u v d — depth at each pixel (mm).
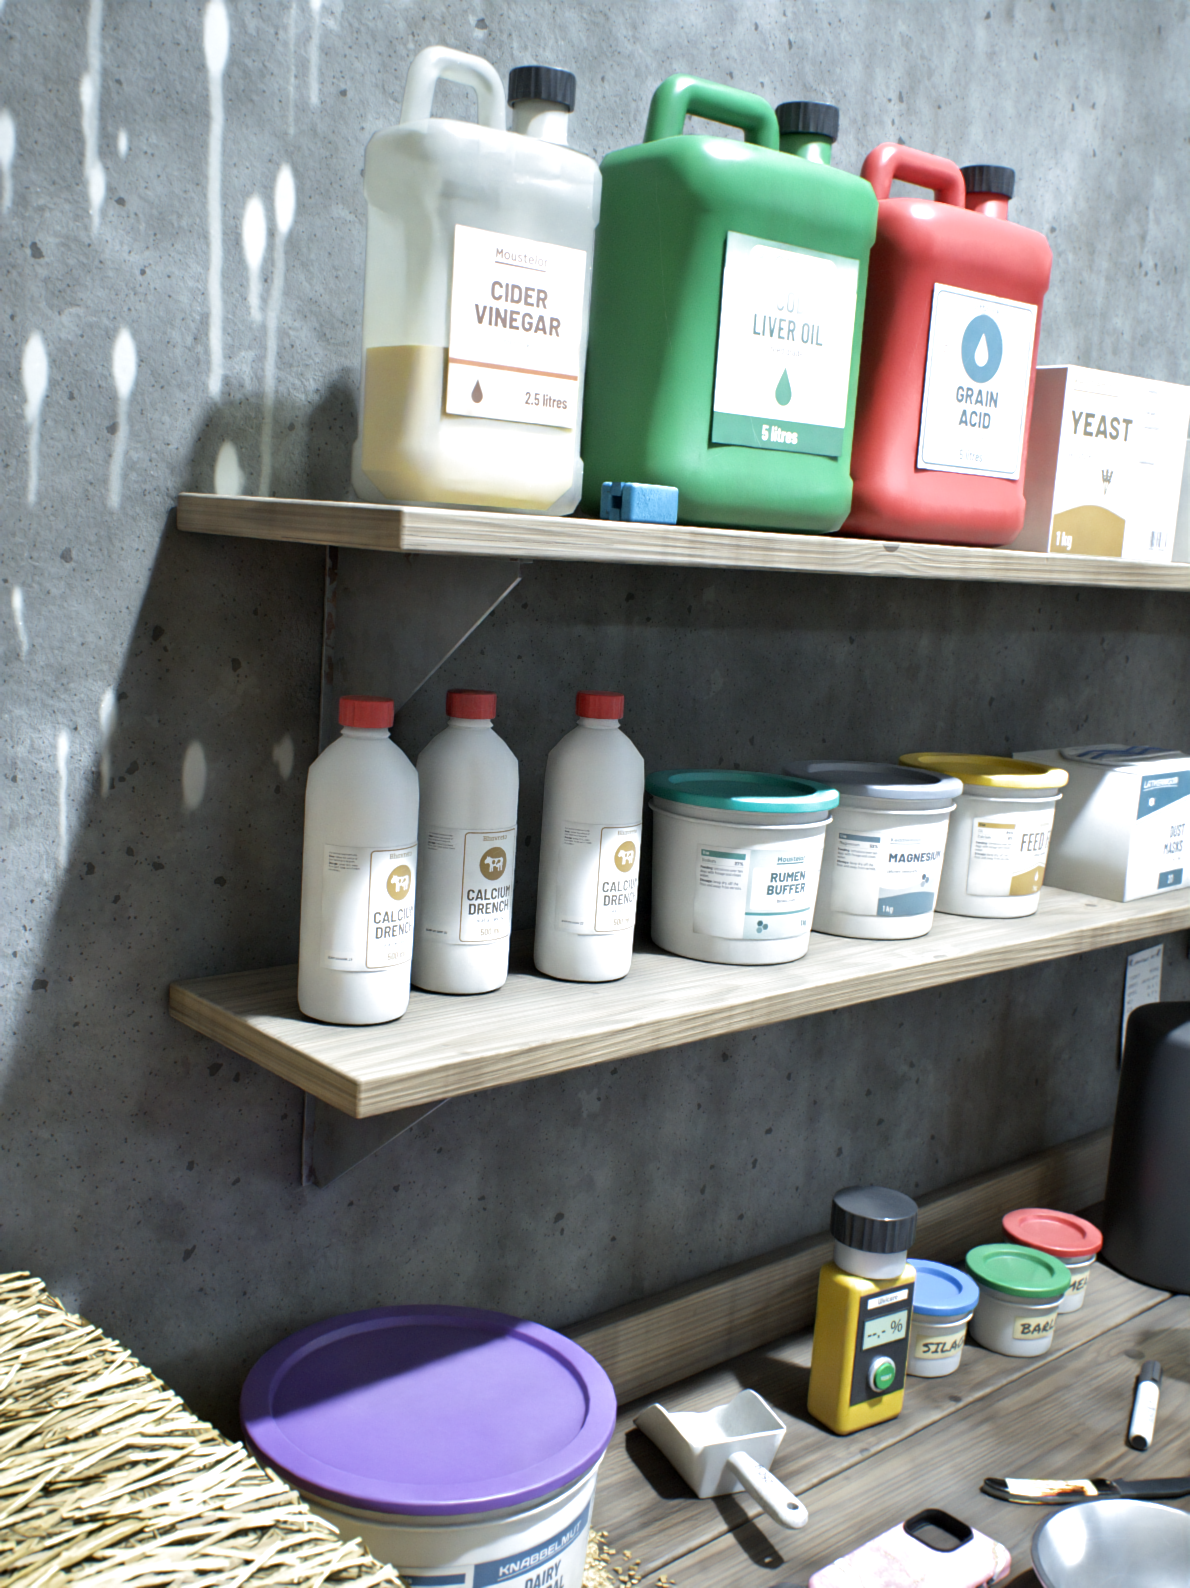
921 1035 1634
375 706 962
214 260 988
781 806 1147
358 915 962
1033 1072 1792
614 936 1102
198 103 965
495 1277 1291
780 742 1415
